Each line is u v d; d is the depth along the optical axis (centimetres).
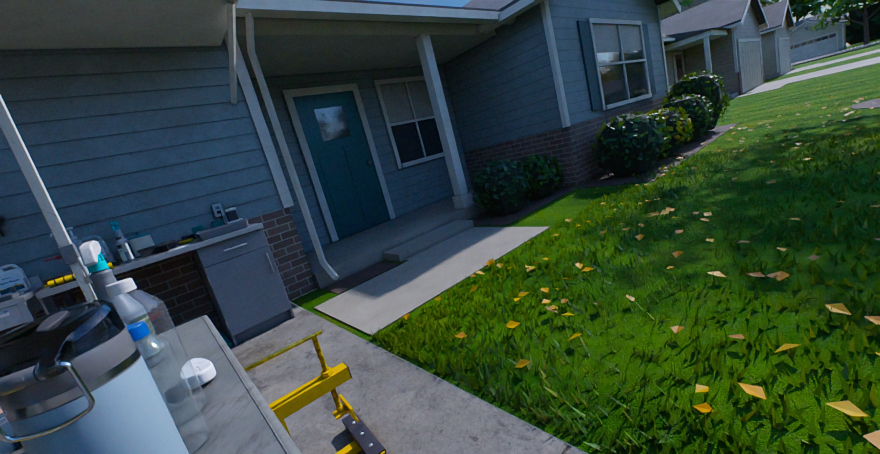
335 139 522.4
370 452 131.1
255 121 336.6
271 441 46.2
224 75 323.2
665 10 755.5
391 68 588.9
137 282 282.7
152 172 290.1
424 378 175.2
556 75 504.0
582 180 544.2
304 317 300.5
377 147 570.3
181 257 300.9
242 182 331.1
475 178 467.6
